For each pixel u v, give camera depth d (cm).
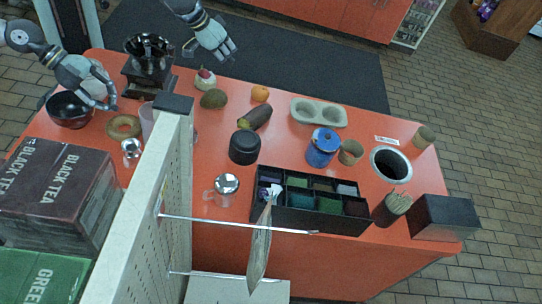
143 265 41.5
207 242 106.1
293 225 93.4
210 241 105.4
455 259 212.2
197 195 92.3
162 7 278.1
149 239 42.3
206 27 84.7
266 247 46.9
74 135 91.5
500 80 394.4
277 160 108.6
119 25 248.3
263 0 300.8
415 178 123.3
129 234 34.3
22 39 69.2
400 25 335.0
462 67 383.3
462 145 289.8
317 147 103.7
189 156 54.7
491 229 238.5
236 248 109.9
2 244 51.3
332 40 329.9
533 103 385.1
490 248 227.1
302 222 91.8
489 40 408.4
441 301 190.7
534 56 481.9
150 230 41.9
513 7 376.5
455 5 464.7
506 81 398.1
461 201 105.0
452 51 401.5
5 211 41.2
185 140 50.4
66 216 43.1
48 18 136.1
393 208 97.2
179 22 272.6
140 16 262.2
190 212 73.2
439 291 194.4
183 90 114.5
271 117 119.6
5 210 41.2
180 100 46.5
